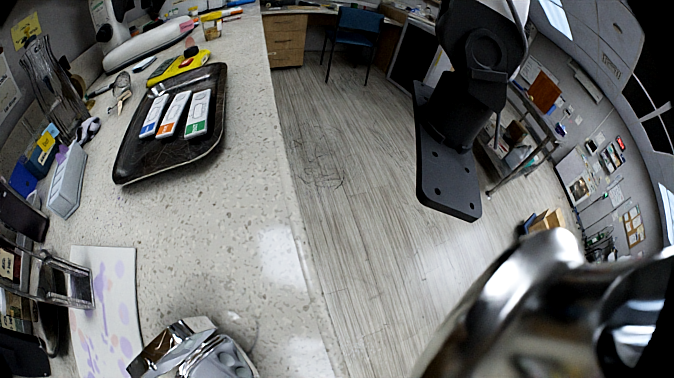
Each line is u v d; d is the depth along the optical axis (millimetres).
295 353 86
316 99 1640
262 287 104
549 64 1556
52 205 57
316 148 1357
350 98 1710
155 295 85
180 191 125
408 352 763
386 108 1711
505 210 1335
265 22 1296
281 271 110
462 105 128
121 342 54
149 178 126
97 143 135
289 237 121
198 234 113
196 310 89
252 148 151
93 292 63
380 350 774
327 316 100
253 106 176
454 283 983
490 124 1395
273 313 97
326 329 96
